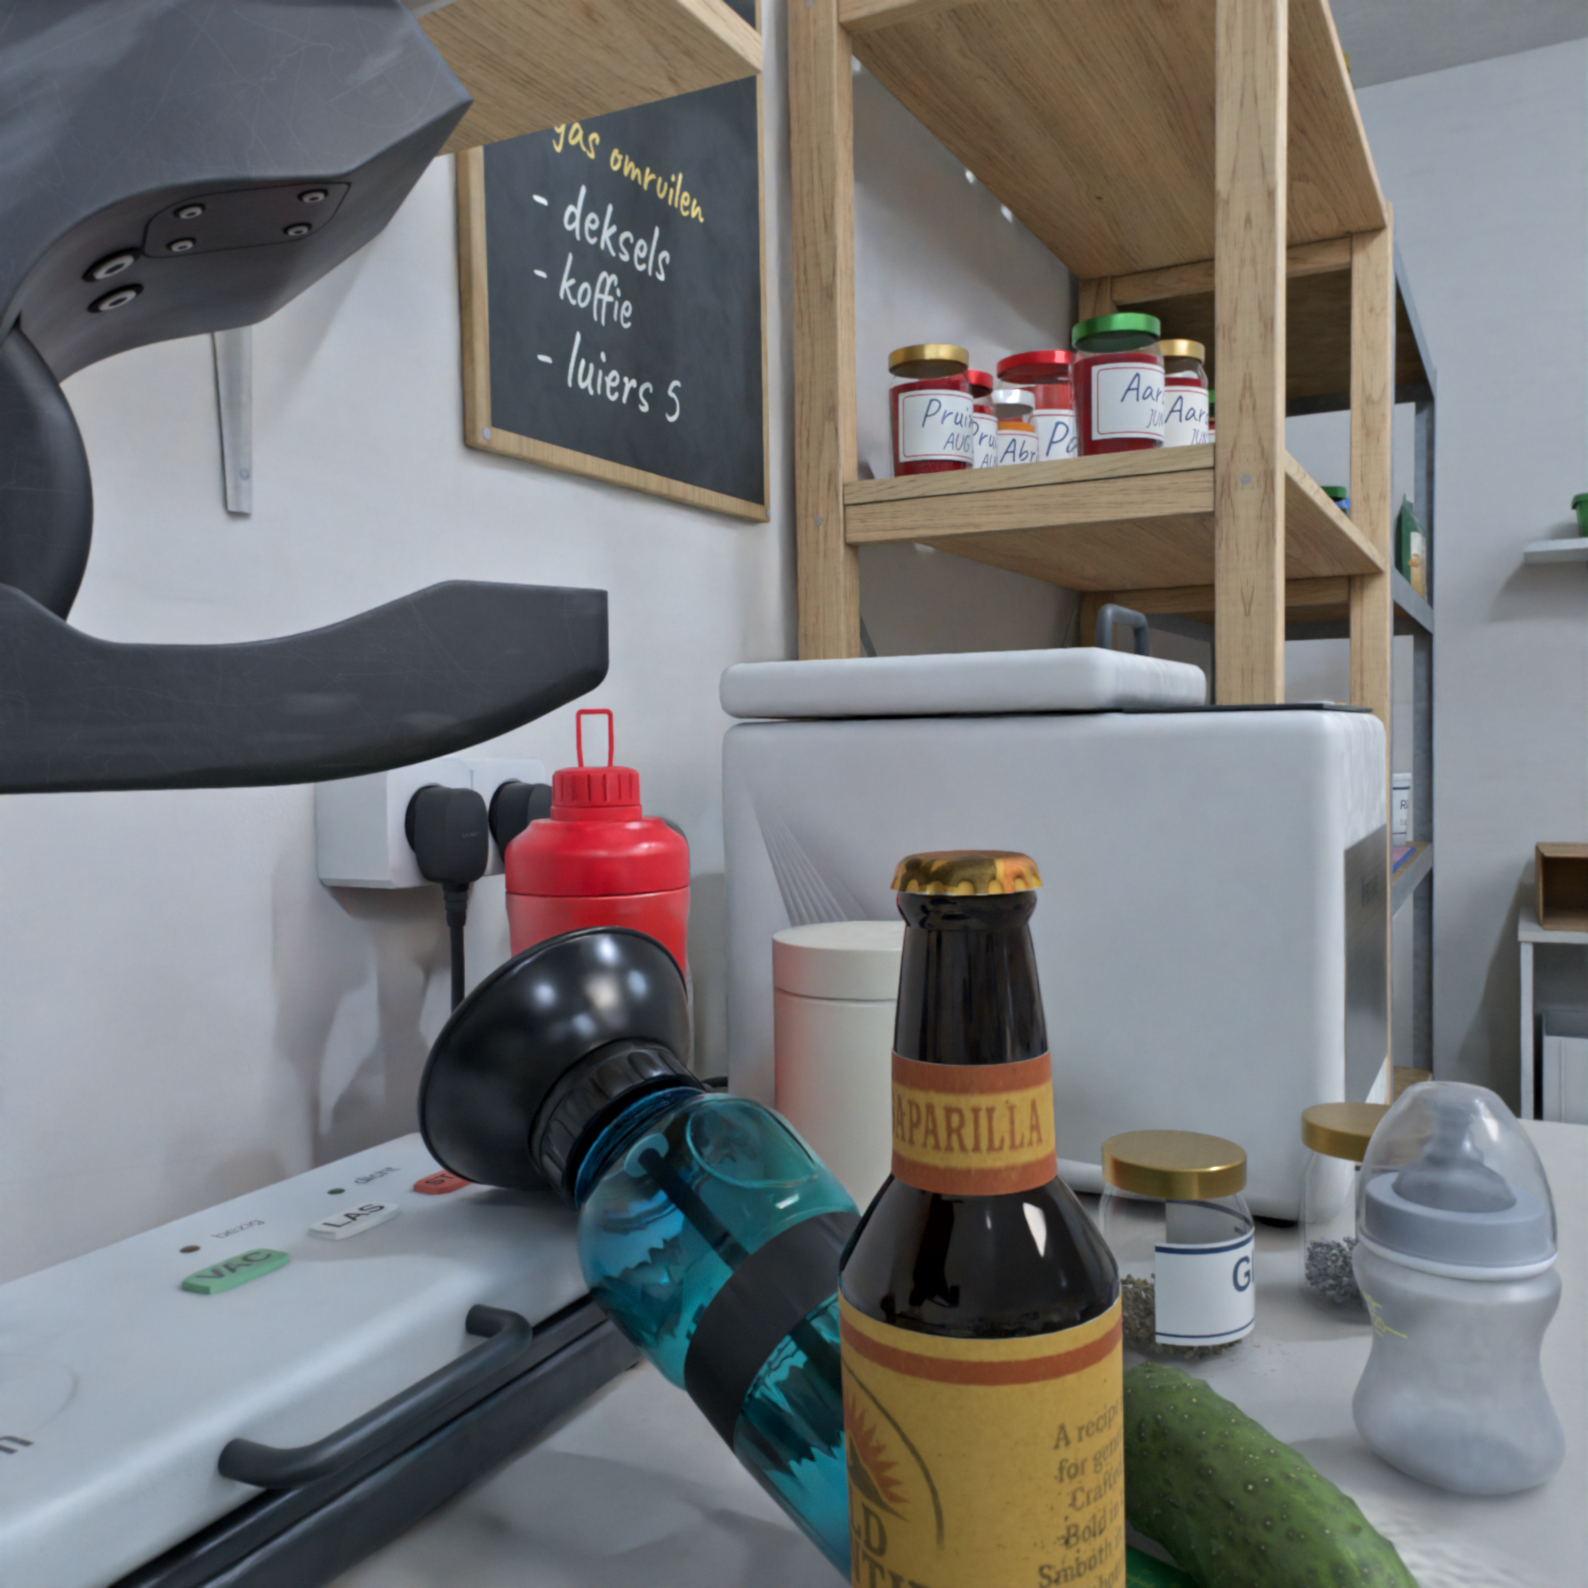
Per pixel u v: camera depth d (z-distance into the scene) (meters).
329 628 0.181
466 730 0.194
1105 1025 0.768
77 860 0.626
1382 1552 0.380
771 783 0.855
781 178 1.204
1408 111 3.005
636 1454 0.525
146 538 0.656
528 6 0.647
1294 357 2.387
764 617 1.180
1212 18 1.235
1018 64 1.310
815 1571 0.450
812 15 1.170
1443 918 3.038
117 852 0.643
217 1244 0.522
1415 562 2.449
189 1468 0.383
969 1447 0.284
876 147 1.376
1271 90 1.012
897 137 1.421
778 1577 0.447
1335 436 3.094
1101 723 0.765
